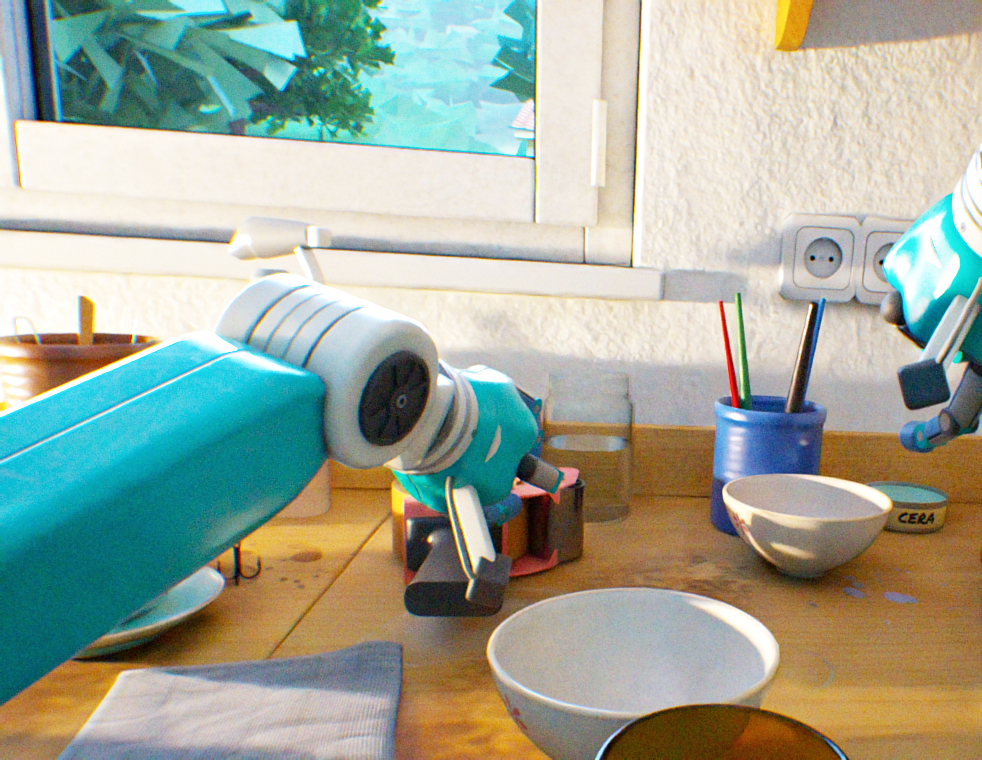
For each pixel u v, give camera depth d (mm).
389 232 866
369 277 785
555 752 341
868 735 432
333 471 809
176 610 495
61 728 397
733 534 738
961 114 837
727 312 850
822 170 832
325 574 600
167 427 273
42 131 789
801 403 712
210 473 284
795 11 749
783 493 711
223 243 841
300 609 540
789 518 593
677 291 840
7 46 775
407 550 569
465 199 847
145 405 280
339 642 499
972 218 353
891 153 837
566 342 837
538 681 403
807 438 722
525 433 472
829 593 621
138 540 267
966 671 510
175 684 434
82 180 802
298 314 337
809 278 842
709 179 821
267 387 301
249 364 308
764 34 799
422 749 397
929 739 432
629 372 851
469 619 541
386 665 467
